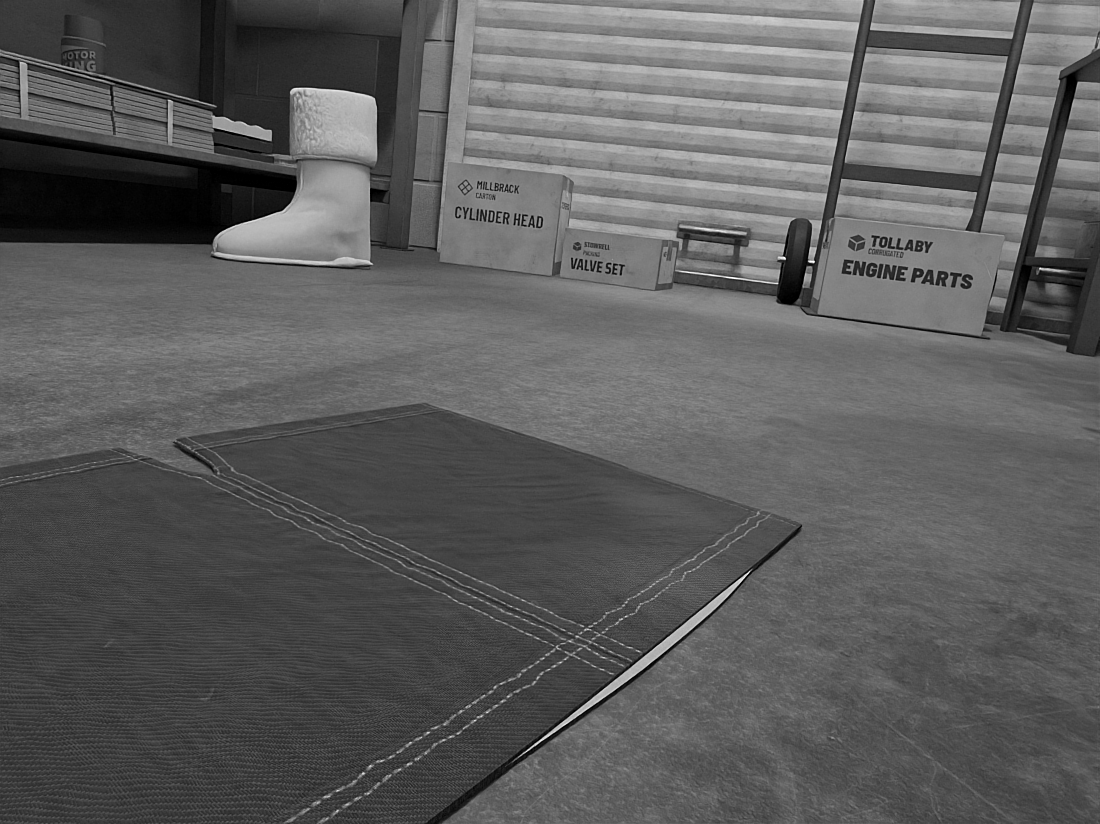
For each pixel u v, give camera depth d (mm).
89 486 301
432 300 1092
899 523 382
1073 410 802
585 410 540
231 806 154
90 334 593
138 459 335
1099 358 1465
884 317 1620
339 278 1240
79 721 172
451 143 2308
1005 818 182
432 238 2466
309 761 169
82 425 381
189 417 414
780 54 2078
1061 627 287
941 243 1570
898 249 1590
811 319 1561
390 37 2384
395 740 179
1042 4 1934
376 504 318
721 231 2127
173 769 162
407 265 1697
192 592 232
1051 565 350
